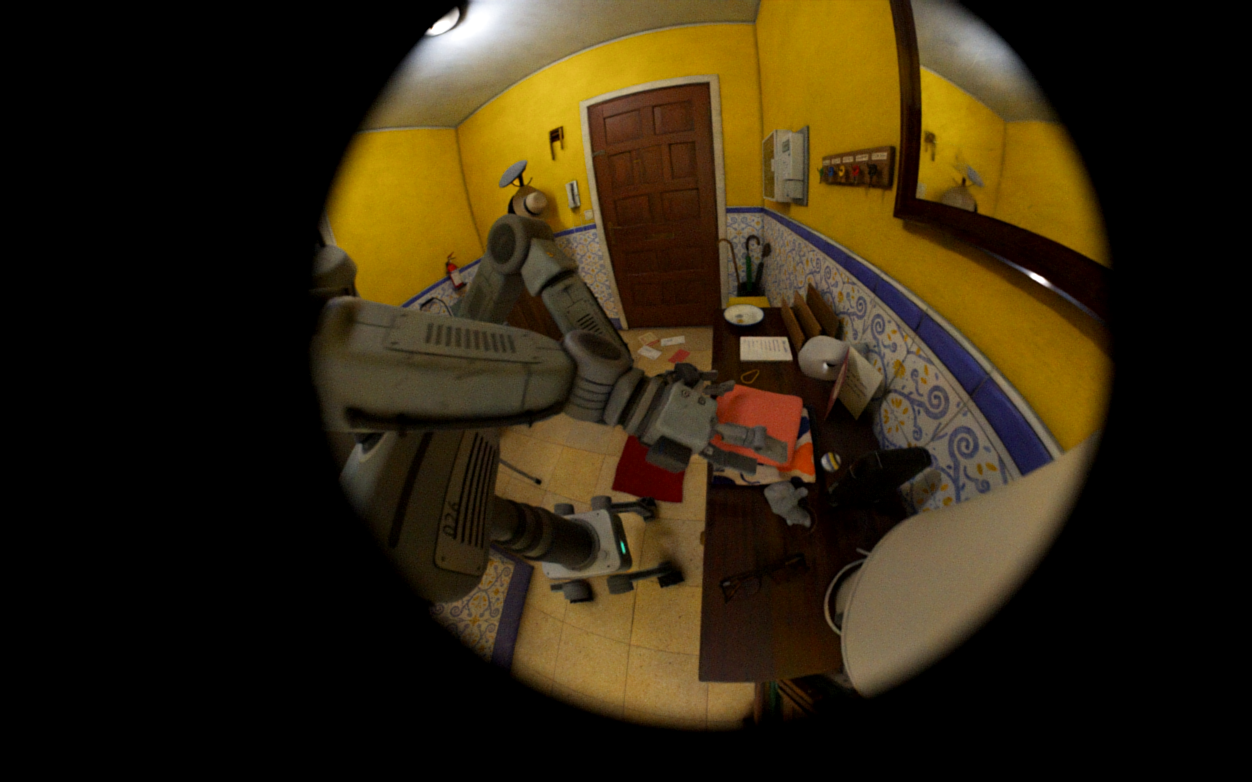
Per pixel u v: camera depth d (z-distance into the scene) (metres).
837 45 0.263
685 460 0.183
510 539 0.239
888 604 0.054
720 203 1.593
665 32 0.780
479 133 1.009
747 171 1.454
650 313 2.184
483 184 1.322
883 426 0.373
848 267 0.520
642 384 0.208
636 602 0.489
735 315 0.830
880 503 0.268
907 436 0.294
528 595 0.379
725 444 0.411
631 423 0.187
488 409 0.100
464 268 1.486
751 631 0.135
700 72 1.004
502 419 0.108
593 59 0.858
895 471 0.189
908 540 0.094
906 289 0.320
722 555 0.245
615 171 1.446
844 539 0.234
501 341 0.123
